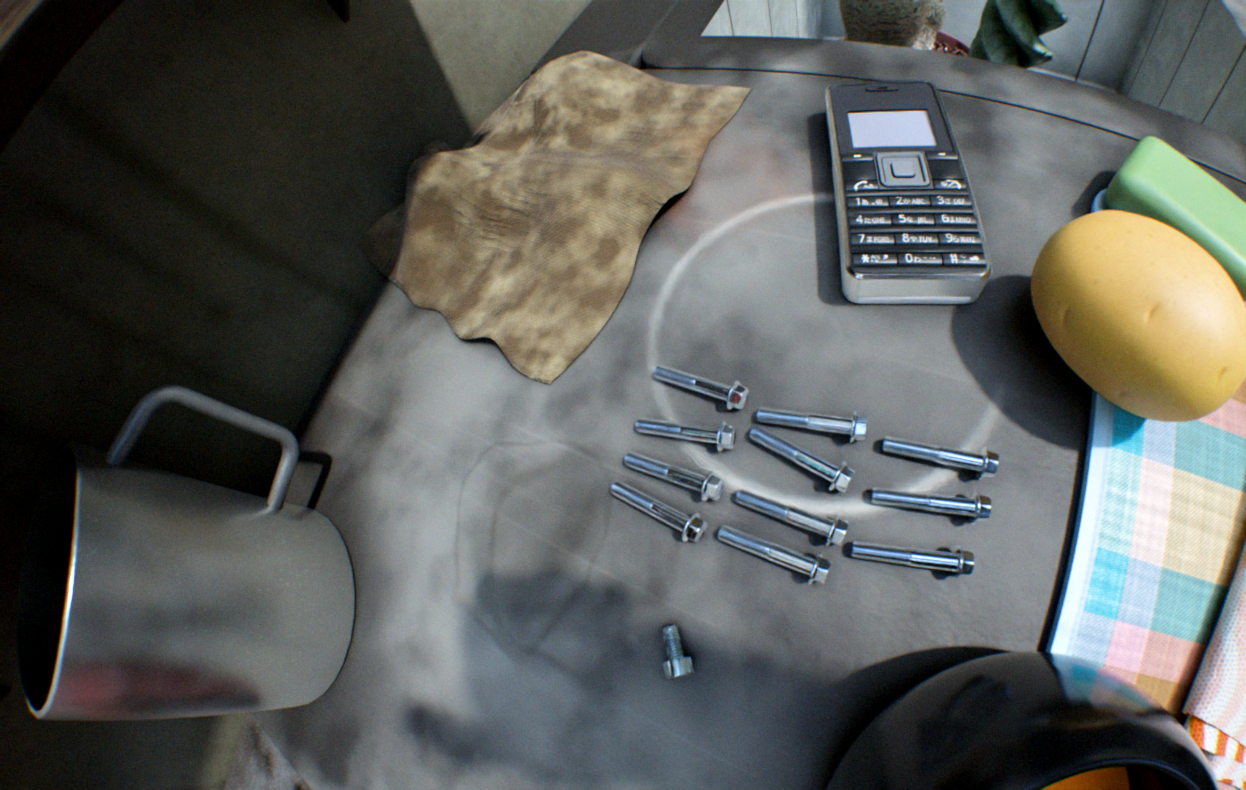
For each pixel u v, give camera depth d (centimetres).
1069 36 39.0
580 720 15.9
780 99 24.2
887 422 16.6
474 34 28.6
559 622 17.5
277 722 19.5
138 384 17.9
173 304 18.6
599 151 26.2
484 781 15.9
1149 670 10.0
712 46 27.9
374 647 19.4
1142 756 5.7
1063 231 12.5
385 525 21.7
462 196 25.8
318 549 19.9
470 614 18.7
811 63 24.7
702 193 23.2
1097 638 11.2
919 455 15.3
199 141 17.1
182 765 21.6
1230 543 10.1
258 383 24.0
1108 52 37.4
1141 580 11.2
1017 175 18.2
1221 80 19.7
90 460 11.7
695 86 26.4
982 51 27.4
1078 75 42.6
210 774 23.6
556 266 23.7
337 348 28.2
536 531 19.2
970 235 16.0
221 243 19.9
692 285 21.3
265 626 15.7
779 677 14.6
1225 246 11.3
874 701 13.4
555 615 17.7
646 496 17.8
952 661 13.0
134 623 10.8
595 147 26.5
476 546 19.8
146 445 18.8
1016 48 24.9
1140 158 13.7
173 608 12.2
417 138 28.2
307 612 17.8
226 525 15.9
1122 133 17.1
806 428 17.4
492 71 31.2
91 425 16.0
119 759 17.3
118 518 11.4
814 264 19.8
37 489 13.7
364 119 24.6
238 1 15.6
